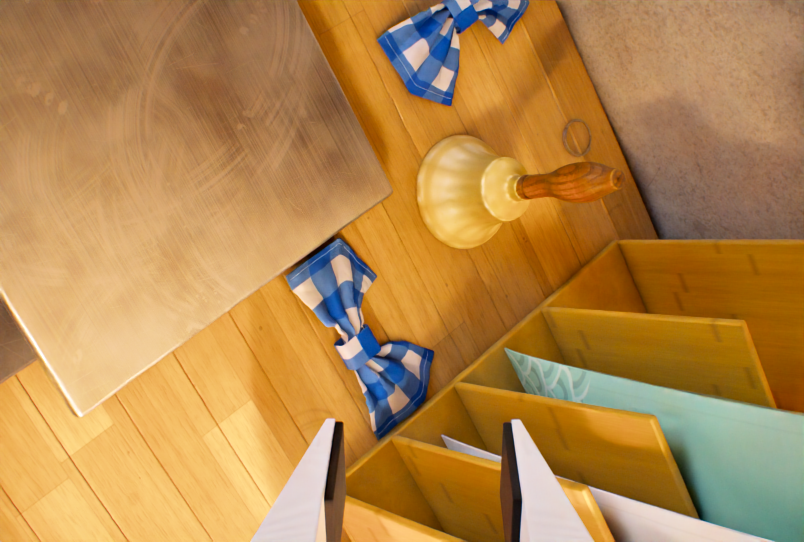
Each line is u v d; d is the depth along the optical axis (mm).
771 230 794
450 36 728
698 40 742
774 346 762
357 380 707
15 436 573
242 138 612
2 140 529
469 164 718
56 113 546
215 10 599
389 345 710
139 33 573
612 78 831
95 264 561
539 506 207
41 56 540
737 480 587
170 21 583
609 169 624
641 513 573
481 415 736
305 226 637
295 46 630
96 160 560
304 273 674
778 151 745
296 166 633
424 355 735
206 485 644
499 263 776
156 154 581
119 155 568
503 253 778
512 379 774
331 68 691
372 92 710
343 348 683
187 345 636
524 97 787
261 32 617
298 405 681
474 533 700
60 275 550
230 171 608
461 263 755
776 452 559
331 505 213
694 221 854
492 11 760
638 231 860
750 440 576
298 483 215
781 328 746
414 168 731
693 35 743
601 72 837
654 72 794
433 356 743
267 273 623
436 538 580
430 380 742
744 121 754
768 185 771
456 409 745
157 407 625
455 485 676
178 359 633
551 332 796
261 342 665
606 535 567
